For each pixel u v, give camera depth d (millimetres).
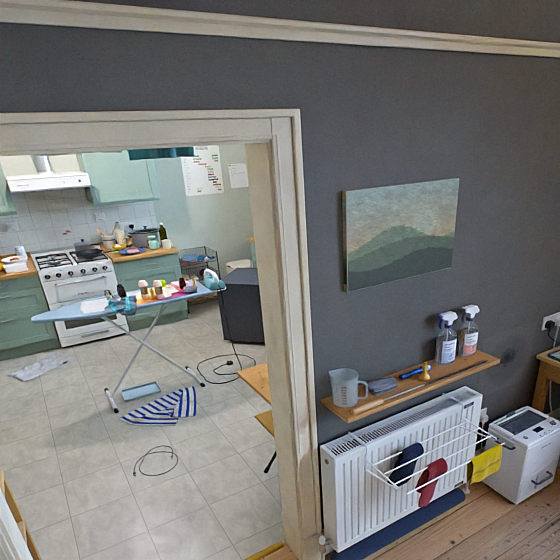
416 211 1654
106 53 1038
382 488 1972
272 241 1440
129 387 3614
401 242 1670
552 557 2064
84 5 967
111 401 3391
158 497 2498
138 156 3067
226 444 2903
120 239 4644
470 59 1567
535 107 1813
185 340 4405
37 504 2484
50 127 1019
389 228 1617
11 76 967
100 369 3915
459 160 1705
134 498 2498
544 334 2469
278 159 1318
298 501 1919
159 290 3169
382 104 1452
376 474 1914
